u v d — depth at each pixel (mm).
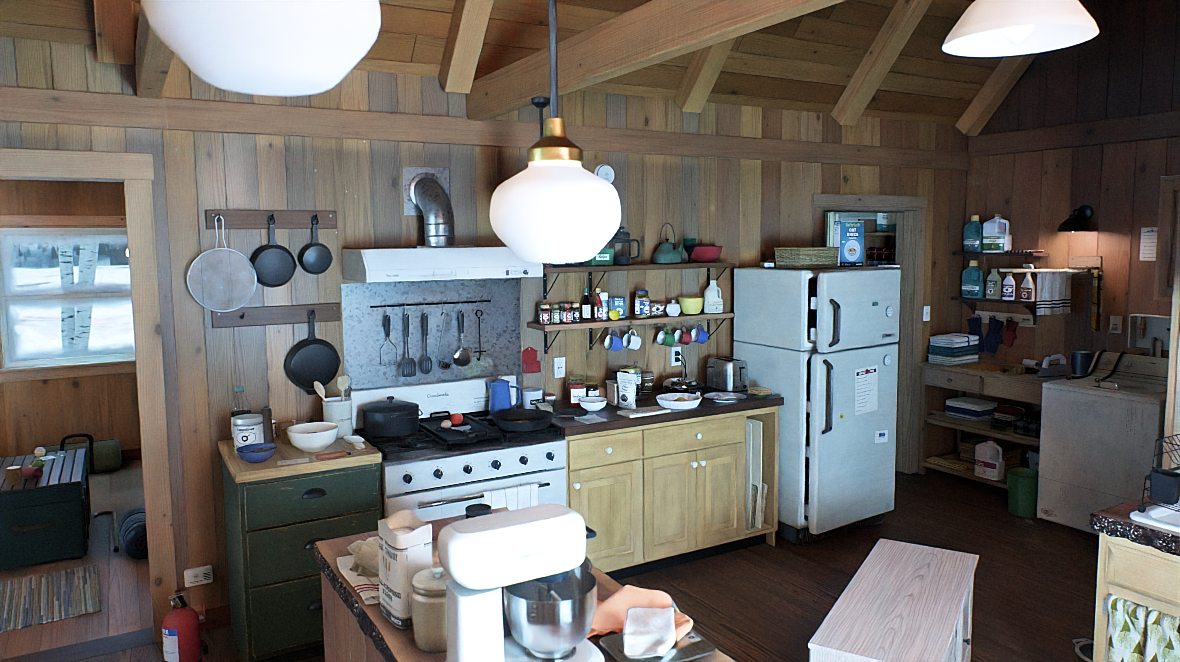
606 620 1955
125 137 3632
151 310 3719
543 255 1589
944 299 6507
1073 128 5749
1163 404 4684
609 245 4921
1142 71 5375
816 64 5325
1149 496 2619
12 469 4755
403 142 4249
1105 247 5639
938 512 5540
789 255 4972
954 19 5530
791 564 4685
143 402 3733
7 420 6602
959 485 6134
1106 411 4918
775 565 4673
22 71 3425
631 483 4371
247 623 3461
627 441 4330
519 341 4667
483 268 4044
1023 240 6145
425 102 4290
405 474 3700
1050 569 4579
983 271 6442
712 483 4645
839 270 4906
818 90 5511
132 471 6731
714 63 4808
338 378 3887
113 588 4451
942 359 6215
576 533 1725
